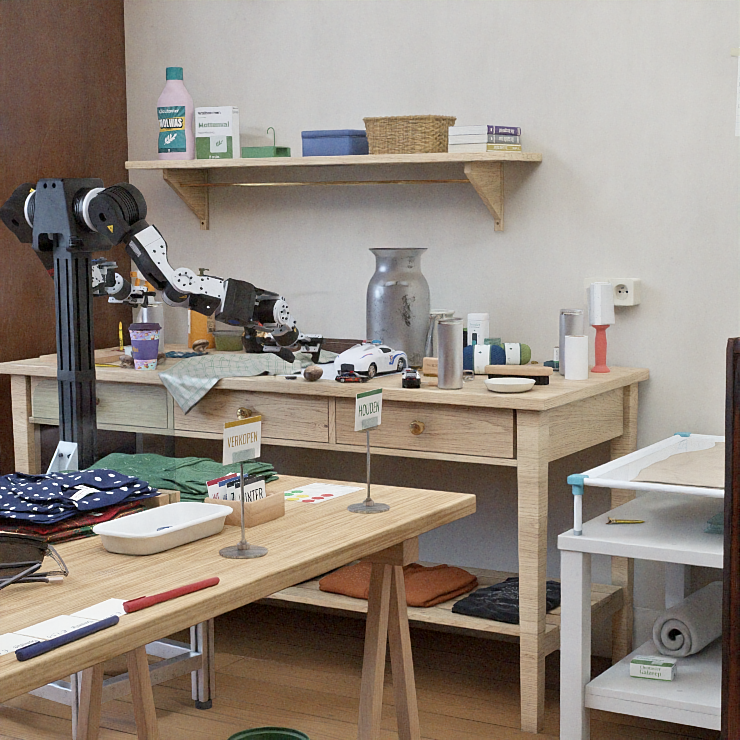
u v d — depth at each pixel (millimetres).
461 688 3715
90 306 3477
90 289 3474
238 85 4381
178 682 3784
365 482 4295
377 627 2103
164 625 1611
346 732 3419
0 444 4211
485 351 3681
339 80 4206
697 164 3710
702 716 3108
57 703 3637
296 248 4335
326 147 4059
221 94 4415
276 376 3717
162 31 4501
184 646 3614
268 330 3404
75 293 3440
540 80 3899
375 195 4184
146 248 3313
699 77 3685
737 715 2100
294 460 4413
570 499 3974
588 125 3844
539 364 3916
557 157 3896
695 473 3205
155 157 4562
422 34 4060
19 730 3455
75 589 1712
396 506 2150
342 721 3494
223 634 4195
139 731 2481
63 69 4354
